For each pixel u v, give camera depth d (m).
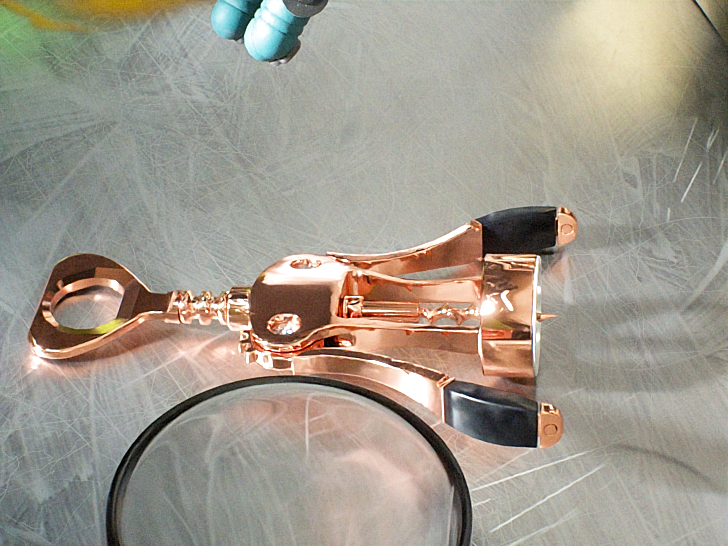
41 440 0.549
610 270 0.618
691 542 0.530
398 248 0.622
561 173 0.657
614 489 0.544
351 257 0.601
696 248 0.629
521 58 0.710
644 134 0.677
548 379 0.578
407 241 0.625
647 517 0.536
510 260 0.559
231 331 0.588
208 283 0.605
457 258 0.609
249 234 0.624
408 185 0.648
